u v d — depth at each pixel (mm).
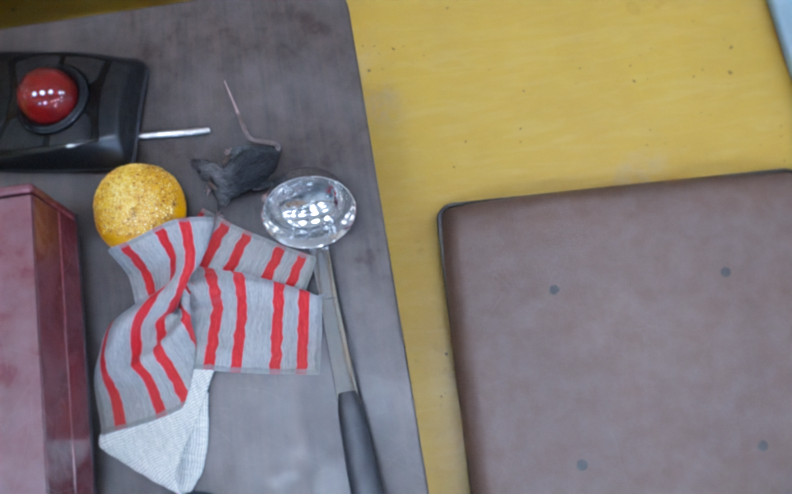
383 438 599
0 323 531
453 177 996
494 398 890
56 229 586
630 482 865
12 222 548
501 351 902
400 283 964
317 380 611
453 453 915
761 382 889
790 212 936
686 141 1002
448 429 922
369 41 1043
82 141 625
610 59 1031
